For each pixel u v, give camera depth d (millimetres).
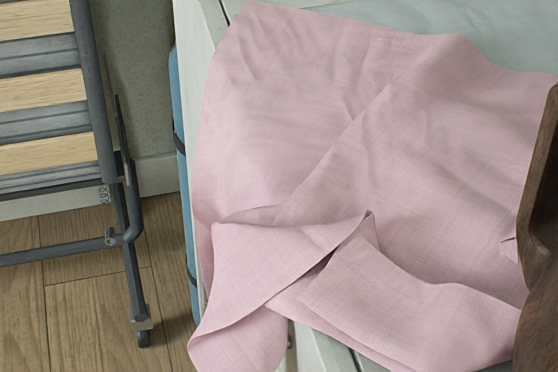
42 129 1120
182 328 1461
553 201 423
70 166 1174
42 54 1044
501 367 469
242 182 587
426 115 590
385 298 489
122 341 1442
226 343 532
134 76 1499
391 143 569
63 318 1474
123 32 1433
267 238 508
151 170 1638
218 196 619
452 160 561
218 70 659
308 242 505
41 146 1117
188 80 904
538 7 720
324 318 482
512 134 577
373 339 468
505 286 502
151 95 1536
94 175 1314
